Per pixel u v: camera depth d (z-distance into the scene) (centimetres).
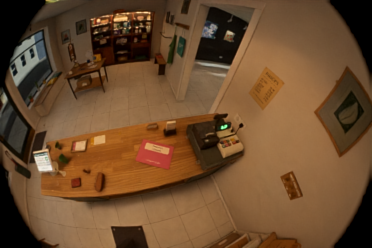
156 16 274.5
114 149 85.0
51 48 125.3
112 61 323.1
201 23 138.8
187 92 305.8
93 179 64.7
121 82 281.3
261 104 82.2
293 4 22.0
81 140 78.0
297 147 56.2
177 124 115.8
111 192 64.1
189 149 101.8
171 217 129.9
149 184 76.2
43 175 41.5
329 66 23.7
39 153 37.1
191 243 107.8
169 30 250.9
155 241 101.3
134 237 96.7
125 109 227.5
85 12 137.0
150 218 122.4
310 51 32.3
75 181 56.2
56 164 55.1
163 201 142.5
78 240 54.5
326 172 32.1
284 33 43.3
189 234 117.1
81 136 81.3
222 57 518.9
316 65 32.3
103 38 238.3
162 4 240.3
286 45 46.7
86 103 211.5
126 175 75.5
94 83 225.5
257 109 87.3
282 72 57.9
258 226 85.0
